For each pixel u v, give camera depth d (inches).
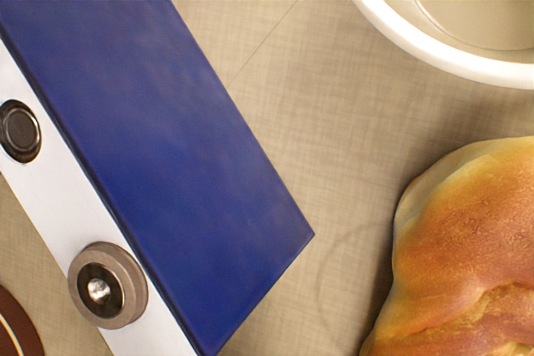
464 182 5.88
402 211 6.85
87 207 4.78
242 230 6.28
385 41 6.90
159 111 6.11
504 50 6.10
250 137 7.78
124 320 4.72
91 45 5.67
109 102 5.42
